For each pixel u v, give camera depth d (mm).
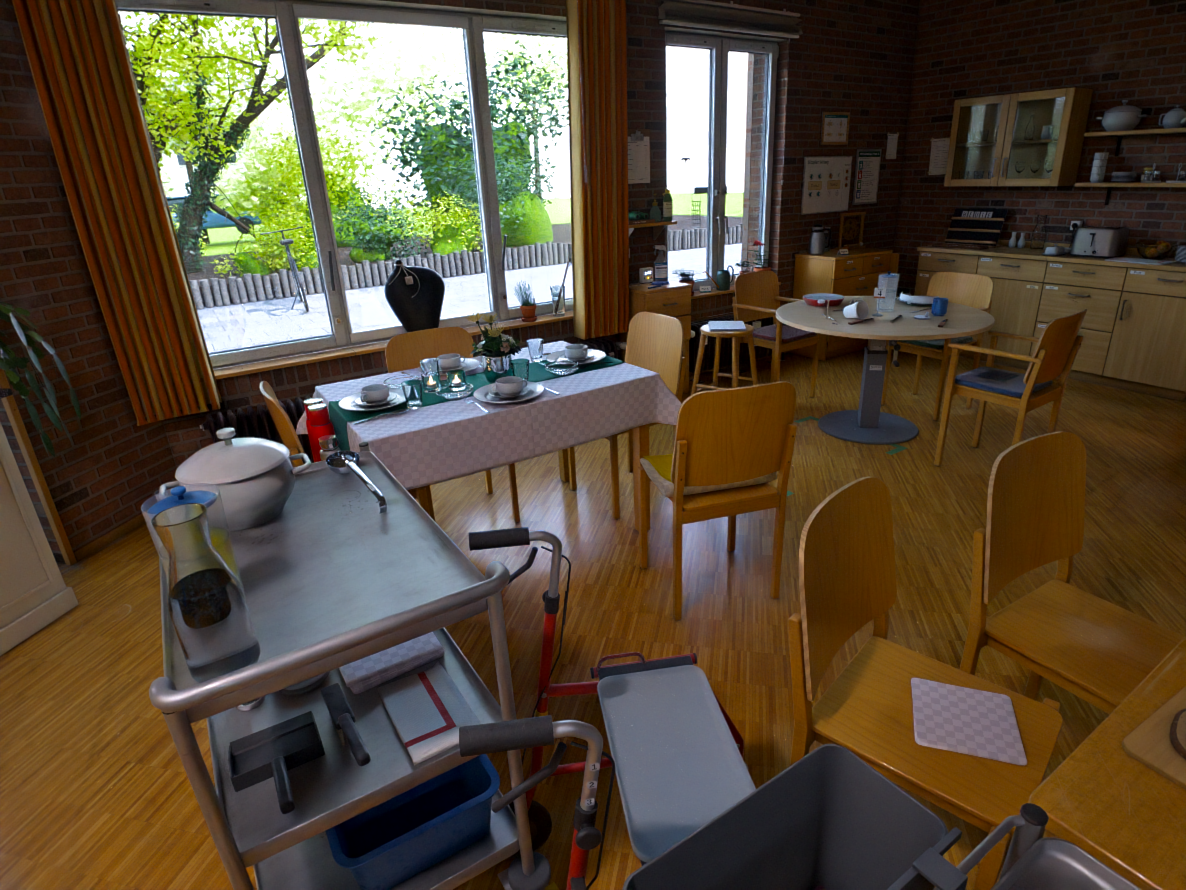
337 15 3390
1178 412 4155
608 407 2655
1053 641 1542
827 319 3756
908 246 6181
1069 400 4449
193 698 796
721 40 4704
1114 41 4493
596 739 800
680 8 4310
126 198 2893
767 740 1889
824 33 5066
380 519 1409
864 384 3996
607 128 4073
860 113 5537
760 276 4678
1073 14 4650
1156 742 909
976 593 1563
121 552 3053
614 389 2649
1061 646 1524
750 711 1995
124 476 3214
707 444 2155
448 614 1077
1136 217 4642
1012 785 1186
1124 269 4394
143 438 3312
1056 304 4805
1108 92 4596
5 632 2373
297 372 3721
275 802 1105
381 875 1227
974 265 5242
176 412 3292
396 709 1286
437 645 1431
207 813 923
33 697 2158
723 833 705
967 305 4252
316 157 3547
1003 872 702
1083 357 4737
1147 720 947
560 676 2175
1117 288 4456
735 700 2041
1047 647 1524
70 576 2869
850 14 5154
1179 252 4262
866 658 1523
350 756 1194
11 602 2399
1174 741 897
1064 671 1448
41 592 2513
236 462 1338
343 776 1153
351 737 1141
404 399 2523
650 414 2807
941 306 3692
